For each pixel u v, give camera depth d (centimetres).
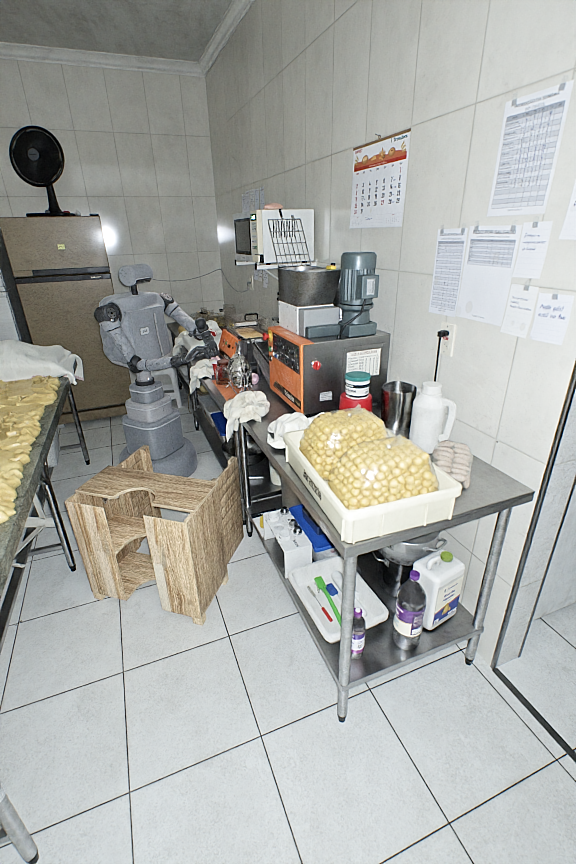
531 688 164.1
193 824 128.8
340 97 198.9
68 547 221.2
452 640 159.3
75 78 360.8
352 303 178.8
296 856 121.6
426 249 164.0
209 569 195.2
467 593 177.8
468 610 179.2
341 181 211.0
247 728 153.5
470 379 154.9
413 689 165.0
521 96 118.3
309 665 175.3
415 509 116.8
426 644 158.0
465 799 132.7
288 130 254.8
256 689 166.6
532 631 187.2
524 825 126.6
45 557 238.7
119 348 258.5
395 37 159.1
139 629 193.4
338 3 187.5
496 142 128.0
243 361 241.2
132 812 131.9
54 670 176.0
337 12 189.4
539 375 128.6
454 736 149.3
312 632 164.1
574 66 104.5
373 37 170.3
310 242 243.0
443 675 169.8
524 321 129.9
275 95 262.8
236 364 240.2
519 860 119.6
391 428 178.2
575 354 117.2
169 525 172.3
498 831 125.5
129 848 124.1
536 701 159.6
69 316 365.4
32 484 153.8
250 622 195.4
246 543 245.3
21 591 216.1
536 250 122.3
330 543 190.7
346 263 173.3
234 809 131.9
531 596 159.5
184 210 429.9
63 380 259.0
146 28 316.9
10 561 120.9
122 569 220.5
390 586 177.4
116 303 254.7
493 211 132.8
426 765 141.5
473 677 168.7
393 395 171.3
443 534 185.7
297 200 260.5
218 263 462.0
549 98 111.3
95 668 176.4
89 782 139.4
